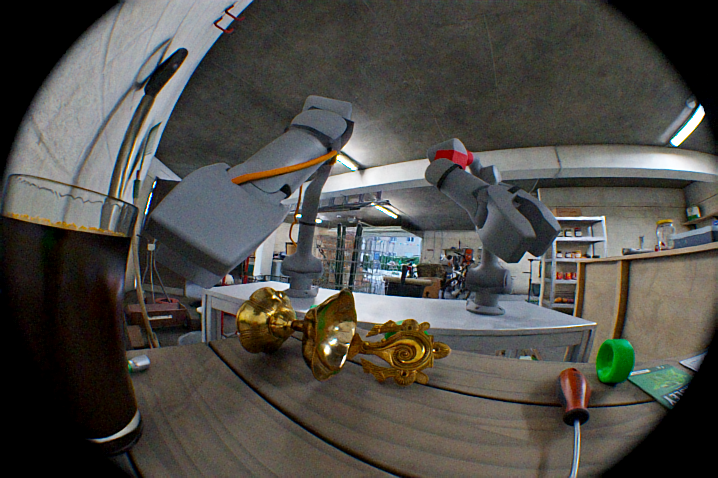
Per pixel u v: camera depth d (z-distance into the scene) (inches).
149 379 3.29
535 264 194.20
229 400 3.72
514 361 6.75
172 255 5.51
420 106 51.36
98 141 6.80
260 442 2.55
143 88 9.60
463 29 24.05
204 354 5.74
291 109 55.53
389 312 18.02
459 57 31.69
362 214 206.40
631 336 16.89
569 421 2.29
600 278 31.38
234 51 30.37
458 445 2.72
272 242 142.94
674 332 8.14
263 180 6.57
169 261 5.41
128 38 2.77
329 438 3.07
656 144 30.18
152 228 3.37
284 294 8.56
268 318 6.63
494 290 17.72
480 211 10.90
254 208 5.54
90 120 4.54
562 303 69.23
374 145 76.78
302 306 17.54
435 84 41.72
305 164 7.56
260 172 6.14
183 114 51.34
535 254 9.27
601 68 19.66
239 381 4.73
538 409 3.39
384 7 21.56
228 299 17.26
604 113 32.03
